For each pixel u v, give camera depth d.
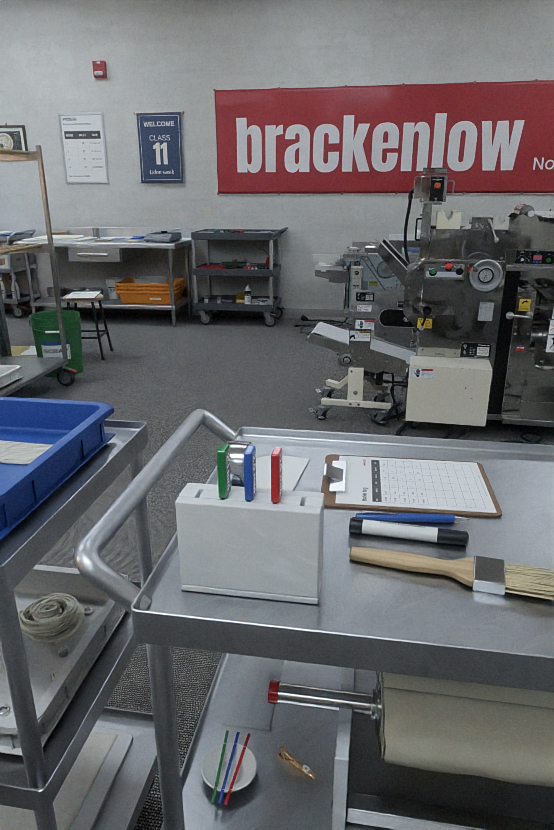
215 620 0.588
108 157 6.064
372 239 5.913
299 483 0.892
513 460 0.964
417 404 3.133
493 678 0.558
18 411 1.051
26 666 0.749
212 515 0.616
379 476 0.903
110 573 0.625
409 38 5.285
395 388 4.101
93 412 1.027
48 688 0.890
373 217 5.841
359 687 0.974
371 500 0.834
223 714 0.926
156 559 2.229
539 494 0.858
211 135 5.831
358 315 5.123
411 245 5.048
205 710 0.921
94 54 5.756
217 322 6.118
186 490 0.639
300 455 0.985
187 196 6.066
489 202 5.627
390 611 0.623
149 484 0.781
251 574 0.633
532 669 0.547
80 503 0.847
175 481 2.819
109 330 5.796
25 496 0.797
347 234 5.936
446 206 5.700
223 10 5.450
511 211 5.622
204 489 0.641
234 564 0.632
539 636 0.588
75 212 6.313
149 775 1.199
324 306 6.217
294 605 0.633
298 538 0.608
